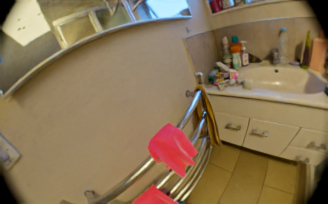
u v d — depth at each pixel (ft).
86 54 0.615
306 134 0.620
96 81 0.708
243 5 1.212
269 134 1.196
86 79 0.651
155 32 1.013
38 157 0.392
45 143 0.447
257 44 1.543
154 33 1.006
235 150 2.669
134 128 1.007
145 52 0.974
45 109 0.453
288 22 0.763
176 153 0.678
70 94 0.580
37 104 0.407
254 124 1.365
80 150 0.650
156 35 1.029
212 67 2.117
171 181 1.673
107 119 0.808
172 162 0.666
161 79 1.170
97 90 0.724
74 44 0.467
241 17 1.438
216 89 1.616
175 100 1.388
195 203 1.925
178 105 1.447
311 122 0.528
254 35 1.474
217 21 1.875
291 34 0.843
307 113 0.561
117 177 0.905
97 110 0.742
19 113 0.305
